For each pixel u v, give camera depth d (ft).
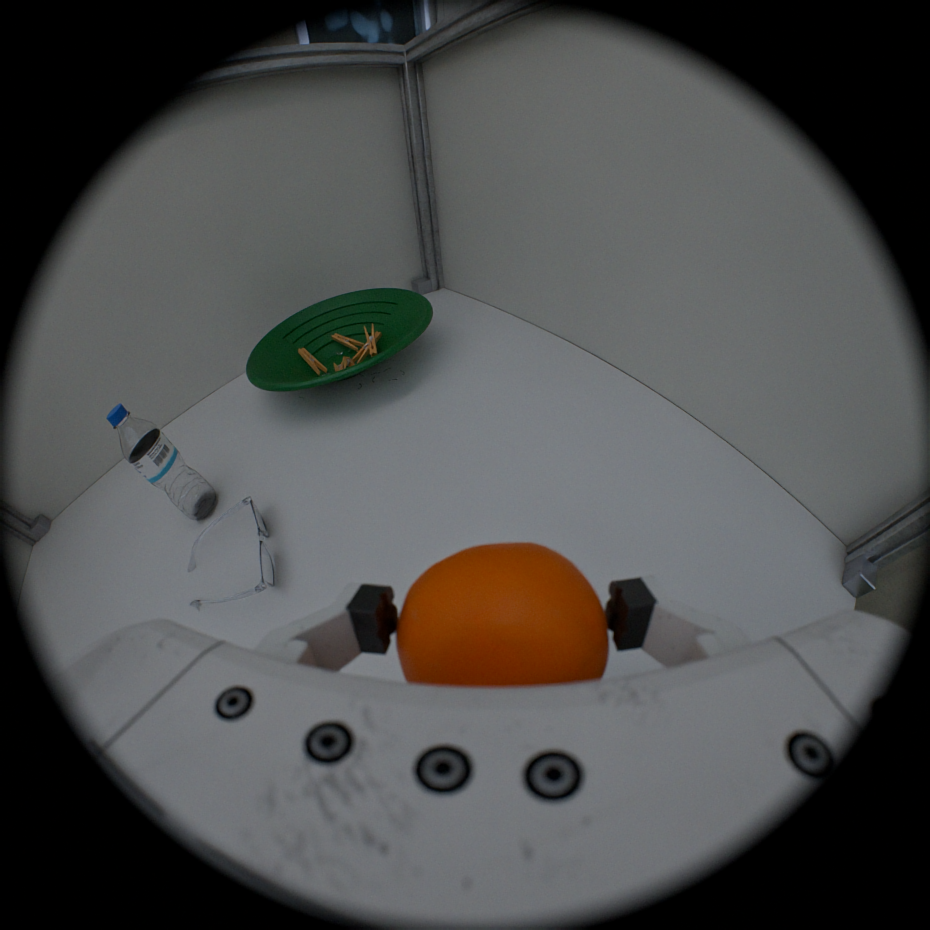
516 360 1.779
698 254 0.956
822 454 0.875
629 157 0.880
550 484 1.241
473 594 0.264
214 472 1.396
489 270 2.061
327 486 1.297
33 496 1.051
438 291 2.547
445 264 2.391
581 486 1.225
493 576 0.272
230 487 1.325
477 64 0.925
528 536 1.111
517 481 1.260
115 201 0.741
